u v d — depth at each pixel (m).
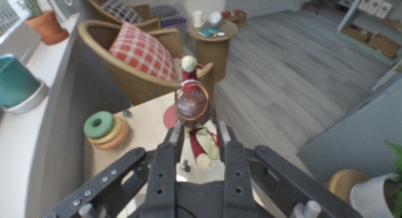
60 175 0.241
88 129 0.271
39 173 0.168
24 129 0.195
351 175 0.450
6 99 0.184
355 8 1.624
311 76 1.413
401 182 0.272
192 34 1.026
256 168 0.085
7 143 0.179
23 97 0.203
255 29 2.129
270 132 1.038
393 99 0.381
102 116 0.290
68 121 0.347
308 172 0.849
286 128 1.052
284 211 0.068
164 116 0.373
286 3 2.567
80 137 0.370
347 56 1.641
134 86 0.517
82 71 0.528
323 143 0.695
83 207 0.051
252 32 2.065
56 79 0.279
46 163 0.222
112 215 0.065
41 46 0.379
